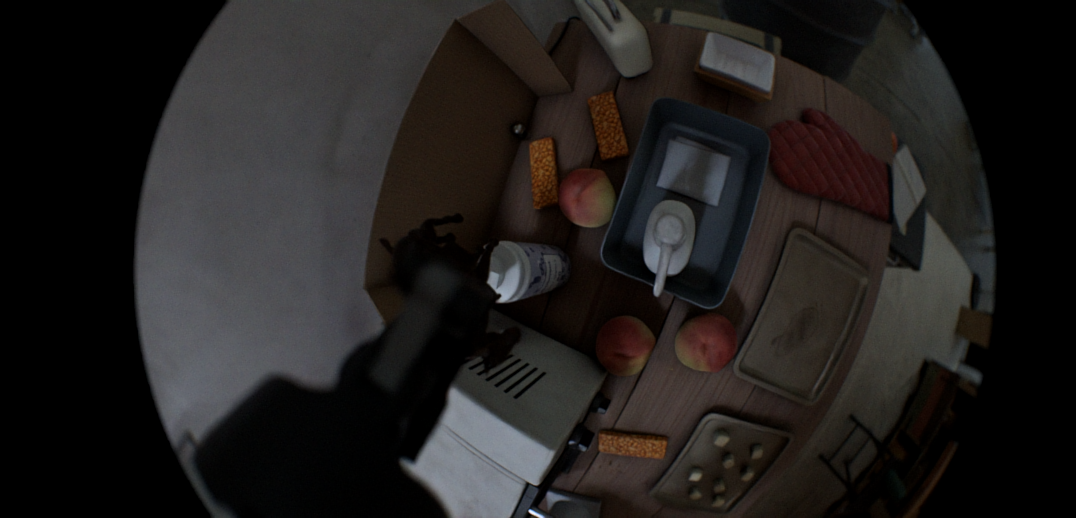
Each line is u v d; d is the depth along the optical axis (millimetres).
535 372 302
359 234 357
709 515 328
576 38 392
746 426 302
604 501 413
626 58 296
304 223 261
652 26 336
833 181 239
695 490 329
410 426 66
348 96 242
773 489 777
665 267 199
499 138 391
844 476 569
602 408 312
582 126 400
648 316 376
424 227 175
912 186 246
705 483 334
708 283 337
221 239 132
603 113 371
